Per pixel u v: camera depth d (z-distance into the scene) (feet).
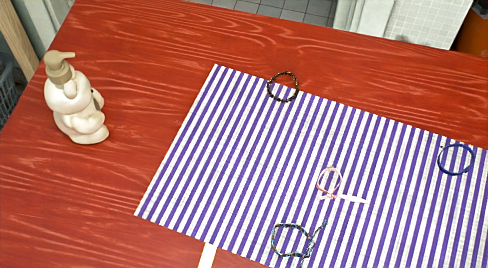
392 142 3.245
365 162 3.174
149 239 2.922
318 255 2.882
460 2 4.330
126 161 3.164
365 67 3.541
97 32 3.667
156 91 3.423
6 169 3.128
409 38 4.785
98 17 3.736
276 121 3.312
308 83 3.469
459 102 3.407
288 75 3.500
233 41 3.641
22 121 3.296
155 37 3.650
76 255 2.872
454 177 3.130
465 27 5.225
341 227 2.965
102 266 2.843
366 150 3.215
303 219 2.986
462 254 2.895
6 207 3.007
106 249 2.890
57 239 2.916
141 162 3.162
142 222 2.971
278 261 2.863
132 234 2.935
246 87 3.440
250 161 3.168
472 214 3.013
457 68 3.546
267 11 7.869
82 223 2.964
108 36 3.650
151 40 3.636
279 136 3.257
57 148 3.203
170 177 3.108
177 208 3.010
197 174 3.120
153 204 3.021
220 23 3.722
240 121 3.309
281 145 3.226
